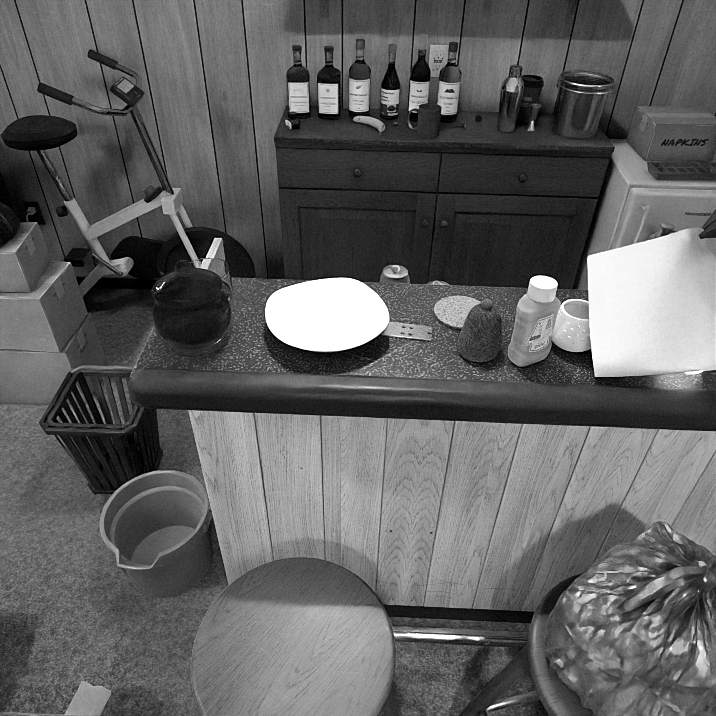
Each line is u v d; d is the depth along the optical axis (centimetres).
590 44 226.6
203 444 129.8
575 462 128.6
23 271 205.3
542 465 129.6
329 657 95.8
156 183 269.4
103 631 172.3
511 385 94.8
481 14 221.7
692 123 218.2
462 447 127.0
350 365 99.1
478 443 126.0
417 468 131.9
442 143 216.8
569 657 88.2
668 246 88.1
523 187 227.8
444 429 123.8
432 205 234.0
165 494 188.4
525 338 95.5
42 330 216.5
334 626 99.6
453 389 93.9
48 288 213.0
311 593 103.9
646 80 233.8
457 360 100.5
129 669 164.5
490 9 220.6
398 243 245.4
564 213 233.9
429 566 156.8
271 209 275.2
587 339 98.6
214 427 126.2
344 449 128.9
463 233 241.3
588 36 224.9
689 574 81.0
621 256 93.1
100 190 272.6
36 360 226.1
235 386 94.2
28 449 223.6
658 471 129.3
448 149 219.2
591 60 230.1
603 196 233.9
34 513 202.3
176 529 197.6
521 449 126.7
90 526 198.8
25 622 174.0
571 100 213.5
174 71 238.8
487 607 168.8
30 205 278.3
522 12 220.8
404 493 137.7
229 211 276.7
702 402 92.7
